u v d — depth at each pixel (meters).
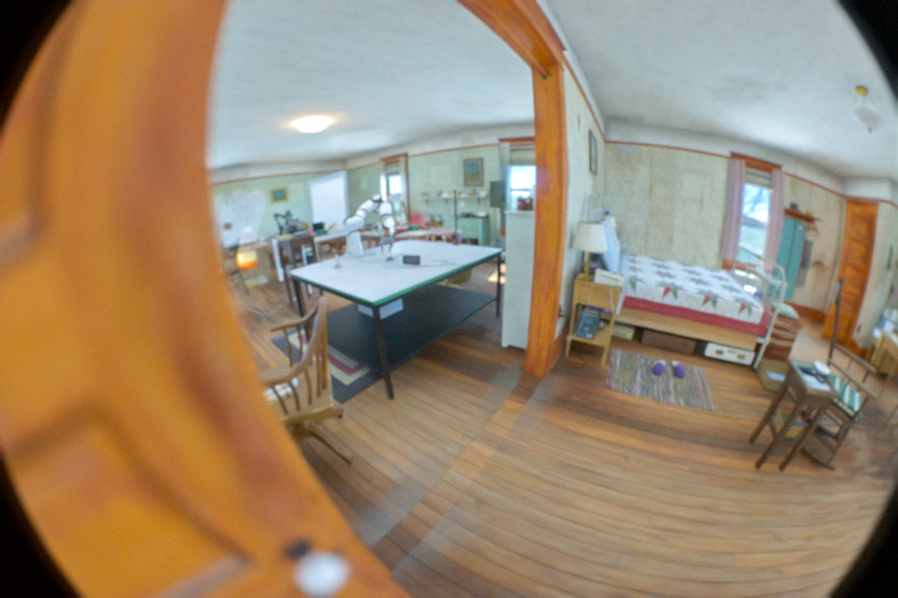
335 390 1.815
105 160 0.052
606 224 2.760
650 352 2.069
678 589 0.382
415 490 1.109
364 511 0.973
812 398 0.475
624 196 3.766
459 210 5.701
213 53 0.151
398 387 1.883
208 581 0.093
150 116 0.069
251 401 0.168
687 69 1.247
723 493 0.702
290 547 0.186
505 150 4.624
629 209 3.785
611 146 3.602
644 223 3.703
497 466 1.238
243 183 5.067
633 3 0.759
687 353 1.931
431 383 1.926
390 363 1.781
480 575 0.693
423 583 0.660
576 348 2.264
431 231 3.566
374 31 1.332
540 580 0.639
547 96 1.287
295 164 6.106
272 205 5.879
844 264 0.979
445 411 1.652
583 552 0.720
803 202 1.699
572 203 1.794
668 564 0.518
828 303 1.568
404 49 1.671
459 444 1.394
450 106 3.347
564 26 1.231
